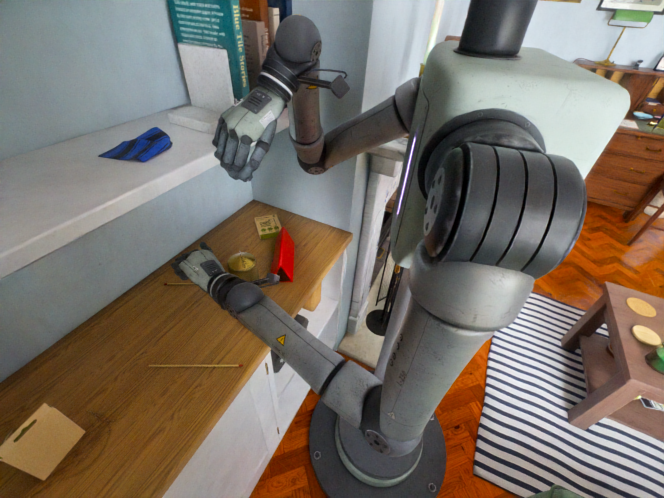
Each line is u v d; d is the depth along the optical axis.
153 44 0.657
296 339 0.520
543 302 1.837
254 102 0.471
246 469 0.919
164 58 0.688
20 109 0.504
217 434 0.669
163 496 0.543
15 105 0.497
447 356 0.310
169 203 0.827
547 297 1.869
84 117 0.588
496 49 0.348
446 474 1.165
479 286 0.248
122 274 0.770
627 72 2.259
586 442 1.269
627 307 1.282
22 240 0.358
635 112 2.339
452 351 0.305
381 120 0.655
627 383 1.078
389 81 0.904
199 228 0.959
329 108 0.819
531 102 0.285
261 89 0.483
